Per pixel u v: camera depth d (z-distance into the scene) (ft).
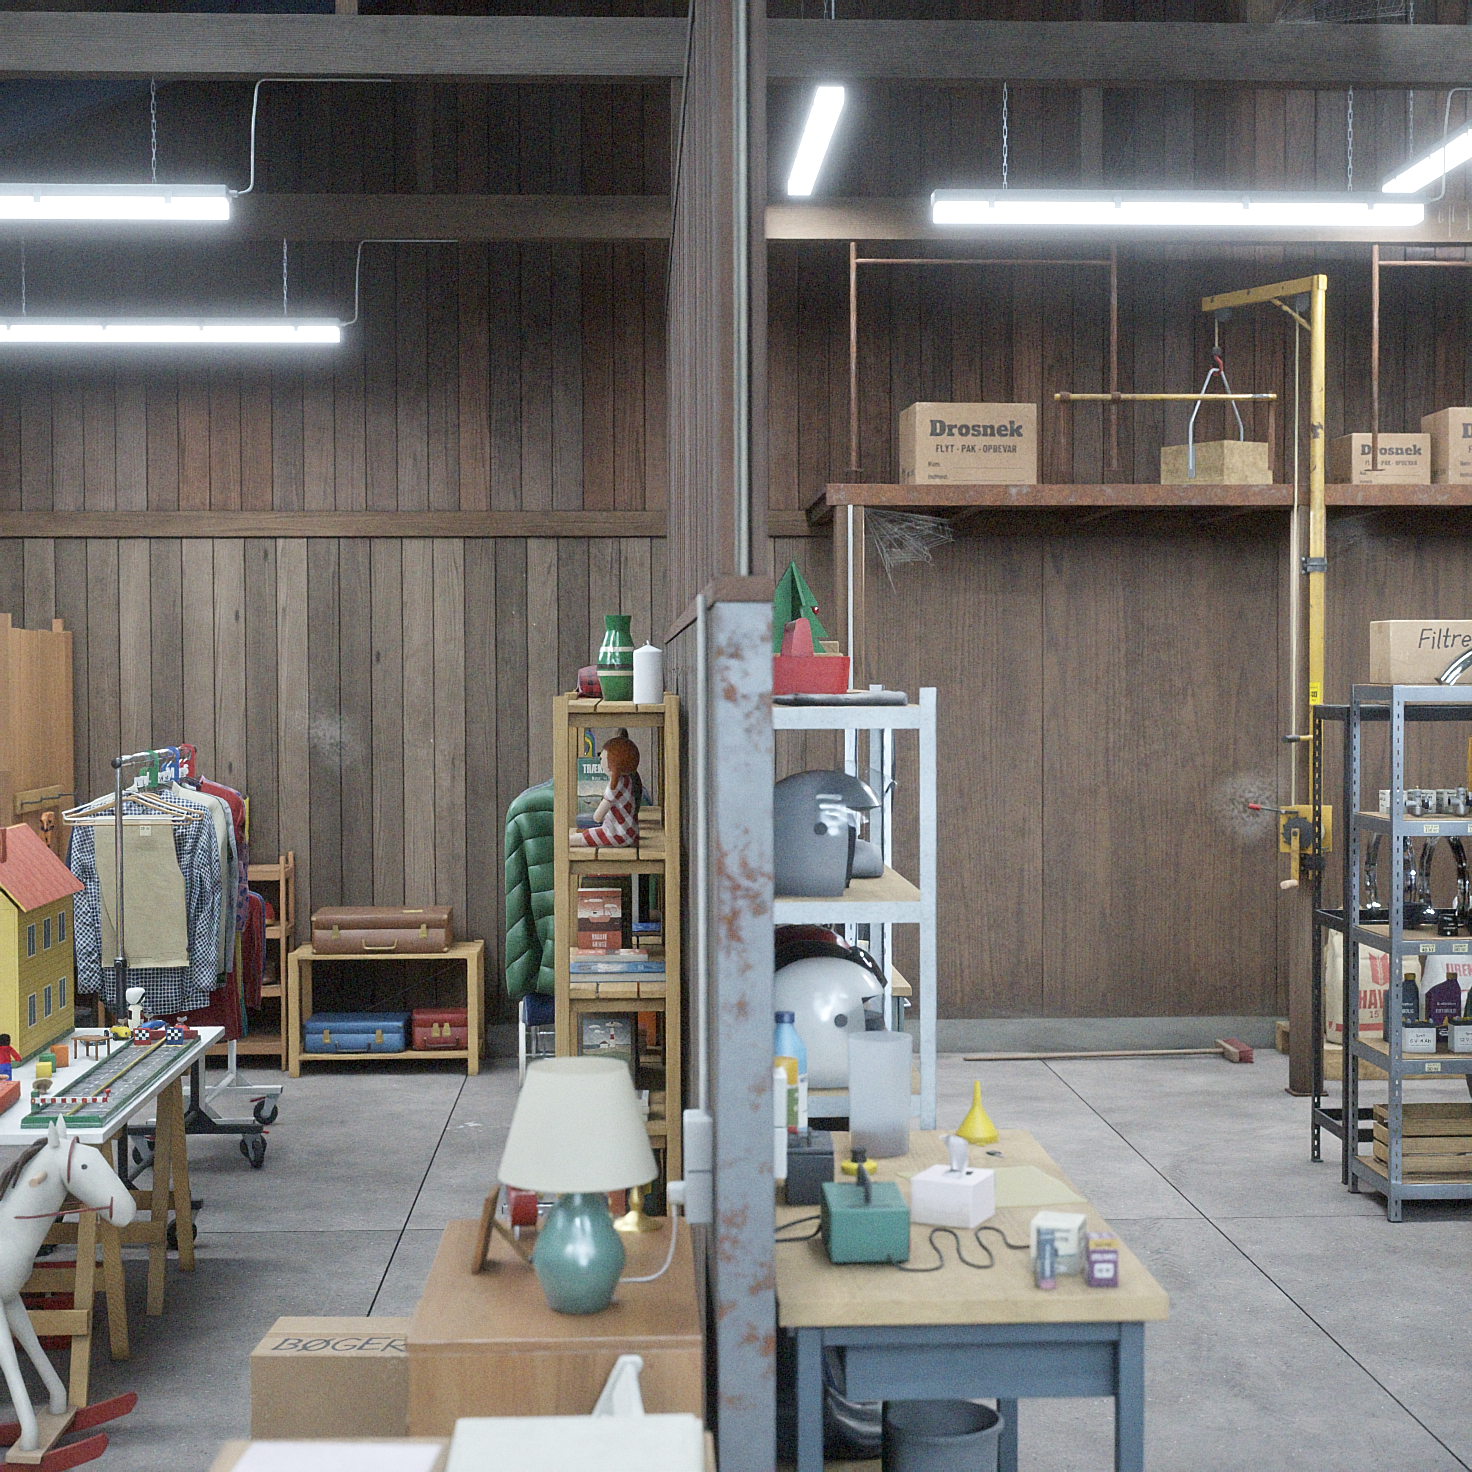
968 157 35.147
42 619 34.699
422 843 35.057
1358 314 35.492
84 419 34.648
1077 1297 11.199
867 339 35.151
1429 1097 31.648
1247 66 22.954
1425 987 34.780
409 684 34.981
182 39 22.468
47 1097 19.290
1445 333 35.558
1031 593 35.375
